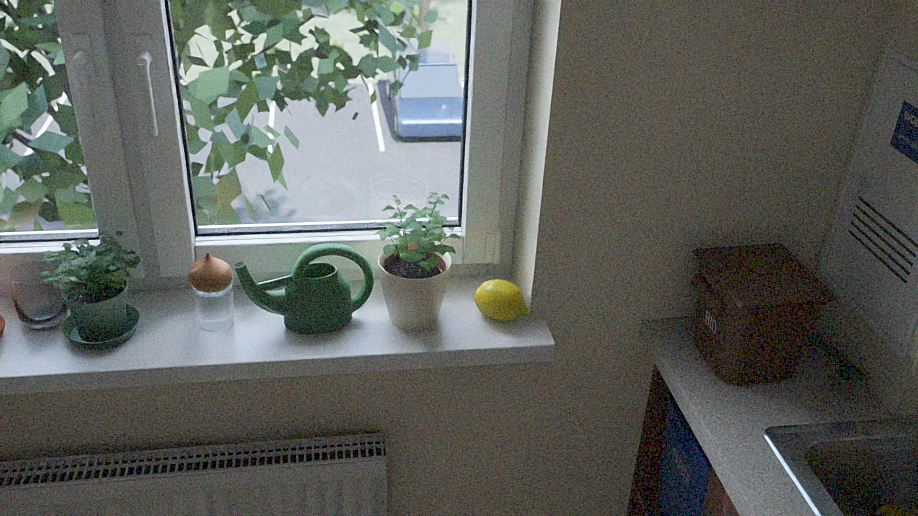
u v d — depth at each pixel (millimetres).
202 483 1573
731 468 1324
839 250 1570
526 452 1790
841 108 1493
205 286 1482
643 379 1736
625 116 1441
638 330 1672
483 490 1827
